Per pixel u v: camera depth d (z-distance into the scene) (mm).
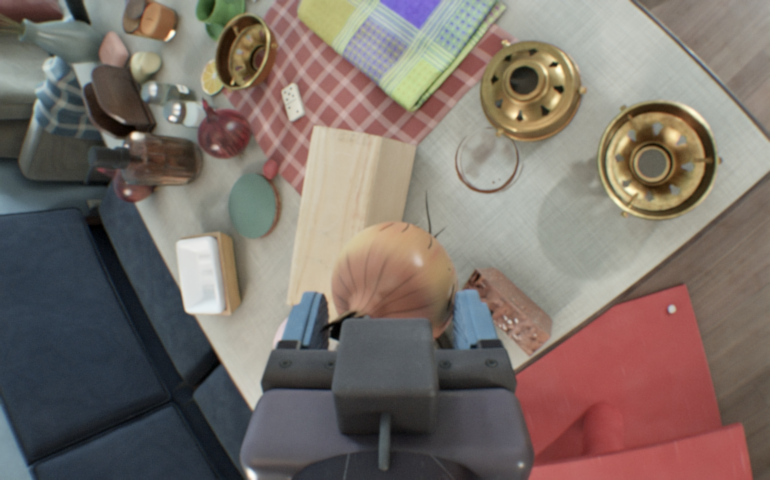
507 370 155
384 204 464
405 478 108
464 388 151
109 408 1044
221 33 633
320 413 138
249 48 597
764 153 341
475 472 122
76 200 1555
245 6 608
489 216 471
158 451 1057
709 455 456
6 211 1283
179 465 1070
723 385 950
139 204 760
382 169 440
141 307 1440
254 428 132
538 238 448
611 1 393
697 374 970
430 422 126
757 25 852
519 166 452
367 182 432
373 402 122
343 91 541
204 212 675
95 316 1182
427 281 221
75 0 726
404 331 144
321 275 467
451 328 500
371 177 430
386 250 224
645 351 1029
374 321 149
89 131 1401
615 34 395
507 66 411
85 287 1217
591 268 425
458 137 480
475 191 475
